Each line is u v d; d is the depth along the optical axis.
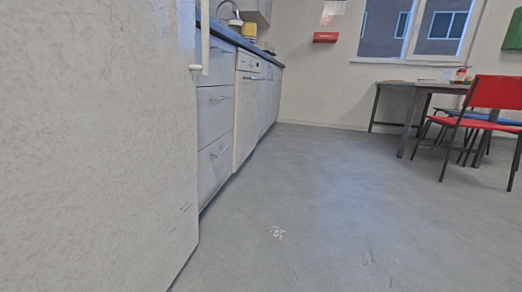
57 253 0.327
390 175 1.694
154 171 0.527
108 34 0.365
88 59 0.337
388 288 0.752
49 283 0.321
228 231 0.979
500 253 0.947
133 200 0.470
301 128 3.134
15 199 0.270
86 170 0.356
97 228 0.390
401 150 2.077
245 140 1.497
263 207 1.176
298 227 1.034
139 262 0.514
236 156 1.328
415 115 3.003
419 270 0.834
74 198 0.342
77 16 0.314
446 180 1.666
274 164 1.769
